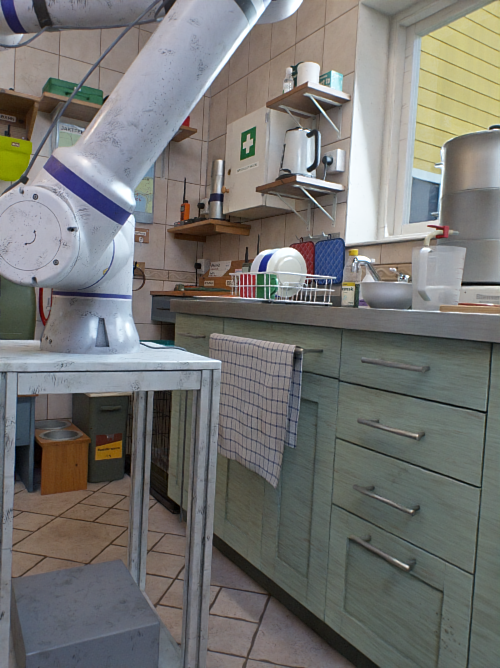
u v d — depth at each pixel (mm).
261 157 2394
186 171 3148
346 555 1294
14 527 2067
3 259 849
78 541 1978
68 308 1046
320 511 1373
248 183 2482
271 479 1402
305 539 1435
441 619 1068
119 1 999
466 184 1348
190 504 1053
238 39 876
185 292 2676
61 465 2443
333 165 2183
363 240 2225
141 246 3036
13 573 1728
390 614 1180
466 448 1018
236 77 2940
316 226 2339
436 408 1077
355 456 1269
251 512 1646
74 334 1031
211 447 1037
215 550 1963
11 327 2367
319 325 1350
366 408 1242
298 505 1463
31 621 1066
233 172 2600
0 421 863
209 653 1385
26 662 969
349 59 2180
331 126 2267
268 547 1566
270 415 1414
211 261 3148
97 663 1031
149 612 1118
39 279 845
